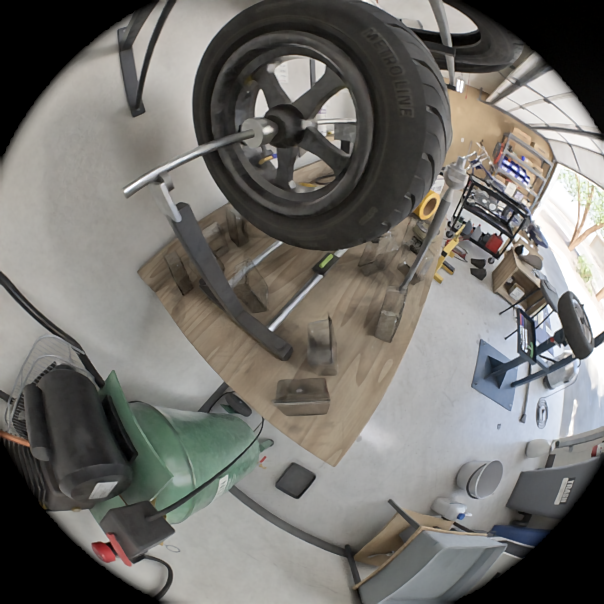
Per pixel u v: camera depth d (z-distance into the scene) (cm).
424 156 10.9
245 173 28.4
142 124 17.5
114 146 15.6
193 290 41.4
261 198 29.0
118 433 16.1
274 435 92.1
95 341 29.5
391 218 17.7
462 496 50.2
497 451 61.8
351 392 28.5
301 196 27.0
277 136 18.8
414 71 5.1
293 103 15.7
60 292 17.5
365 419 25.8
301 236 27.9
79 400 11.3
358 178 17.1
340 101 55.3
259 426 95.1
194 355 70.4
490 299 137.4
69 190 11.8
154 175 11.0
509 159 167.4
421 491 62.2
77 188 13.4
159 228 36.7
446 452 74.6
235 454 47.0
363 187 17.0
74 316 22.3
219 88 13.9
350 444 23.6
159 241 38.5
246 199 30.9
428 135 9.2
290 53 8.9
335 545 45.4
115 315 34.2
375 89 8.5
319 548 40.5
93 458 6.8
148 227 33.9
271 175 29.5
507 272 121.7
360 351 32.4
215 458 35.7
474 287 146.2
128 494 10.1
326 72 10.5
